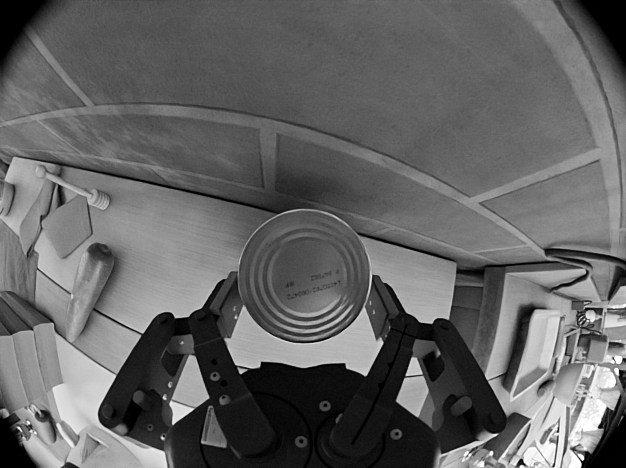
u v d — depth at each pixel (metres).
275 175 0.129
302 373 0.059
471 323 0.264
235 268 0.194
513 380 0.163
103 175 0.169
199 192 0.200
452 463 0.145
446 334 0.070
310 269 0.108
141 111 0.069
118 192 0.173
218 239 0.194
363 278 0.113
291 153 0.099
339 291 0.109
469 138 0.055
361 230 0.218
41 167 0.064
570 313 0.309
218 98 0.064
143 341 0.057
